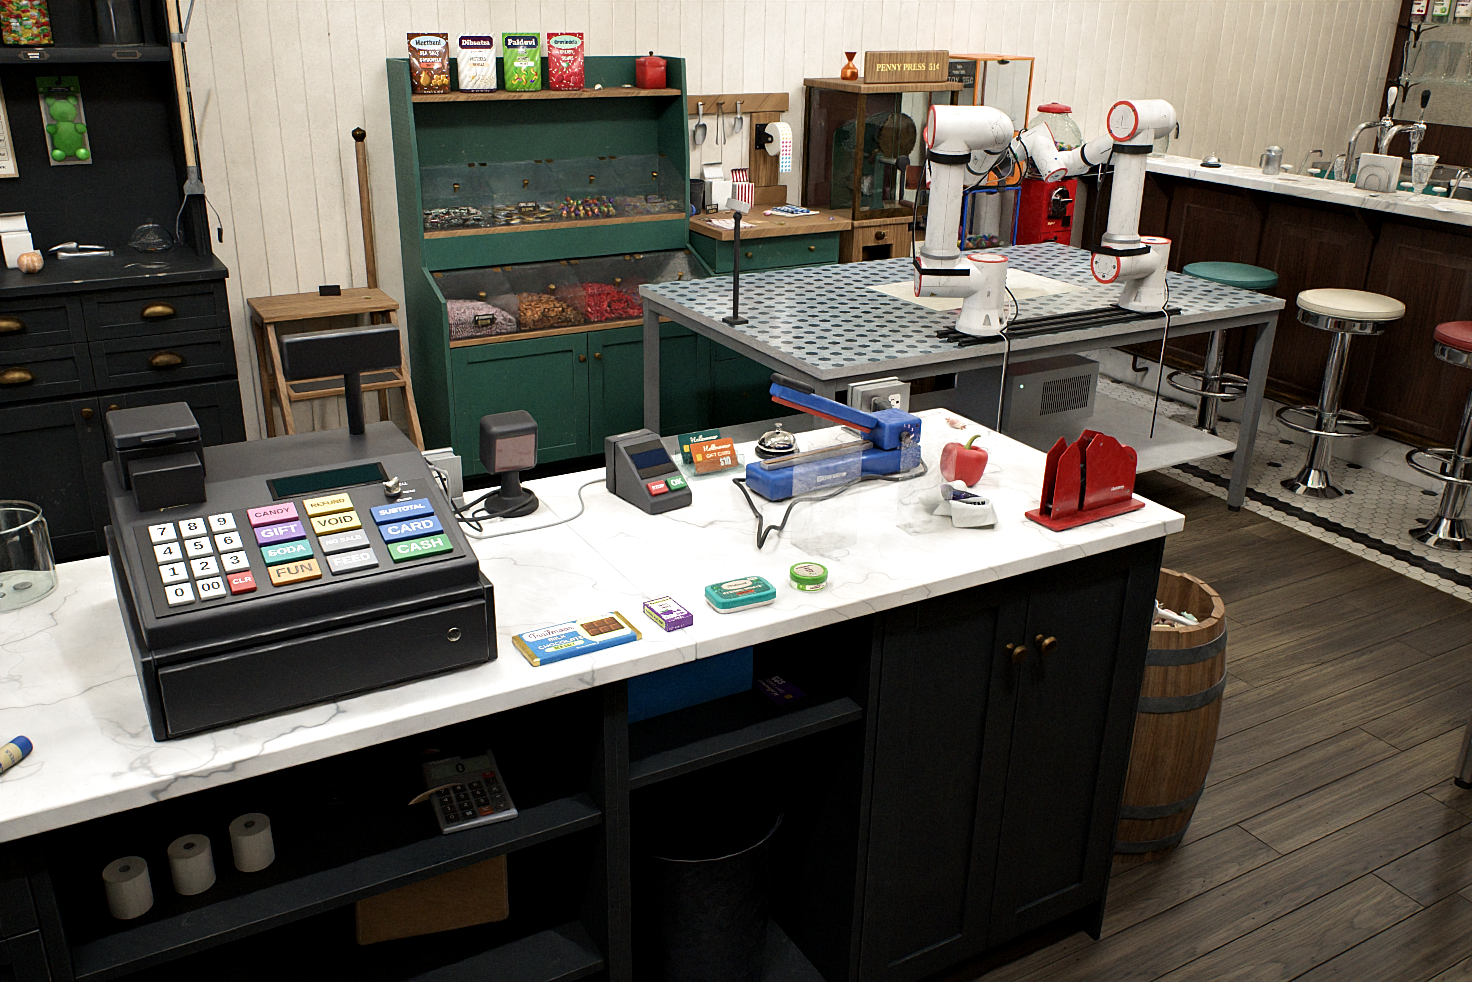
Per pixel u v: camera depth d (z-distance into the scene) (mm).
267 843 1617
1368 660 3531
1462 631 3704
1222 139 6362
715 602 1743
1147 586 2164
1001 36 5467
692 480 2210
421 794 1750
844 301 4105
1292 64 6432
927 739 2025
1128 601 2152
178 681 1397
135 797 1355
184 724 1417
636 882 1984
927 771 2052
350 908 1934
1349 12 6513
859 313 3958
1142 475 4854
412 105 4121
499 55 4421
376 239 4425
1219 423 5459
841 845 2067
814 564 1843
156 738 1419
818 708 1932
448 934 1885
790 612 1751
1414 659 3541
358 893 1591
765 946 2271
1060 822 2286
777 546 1957
